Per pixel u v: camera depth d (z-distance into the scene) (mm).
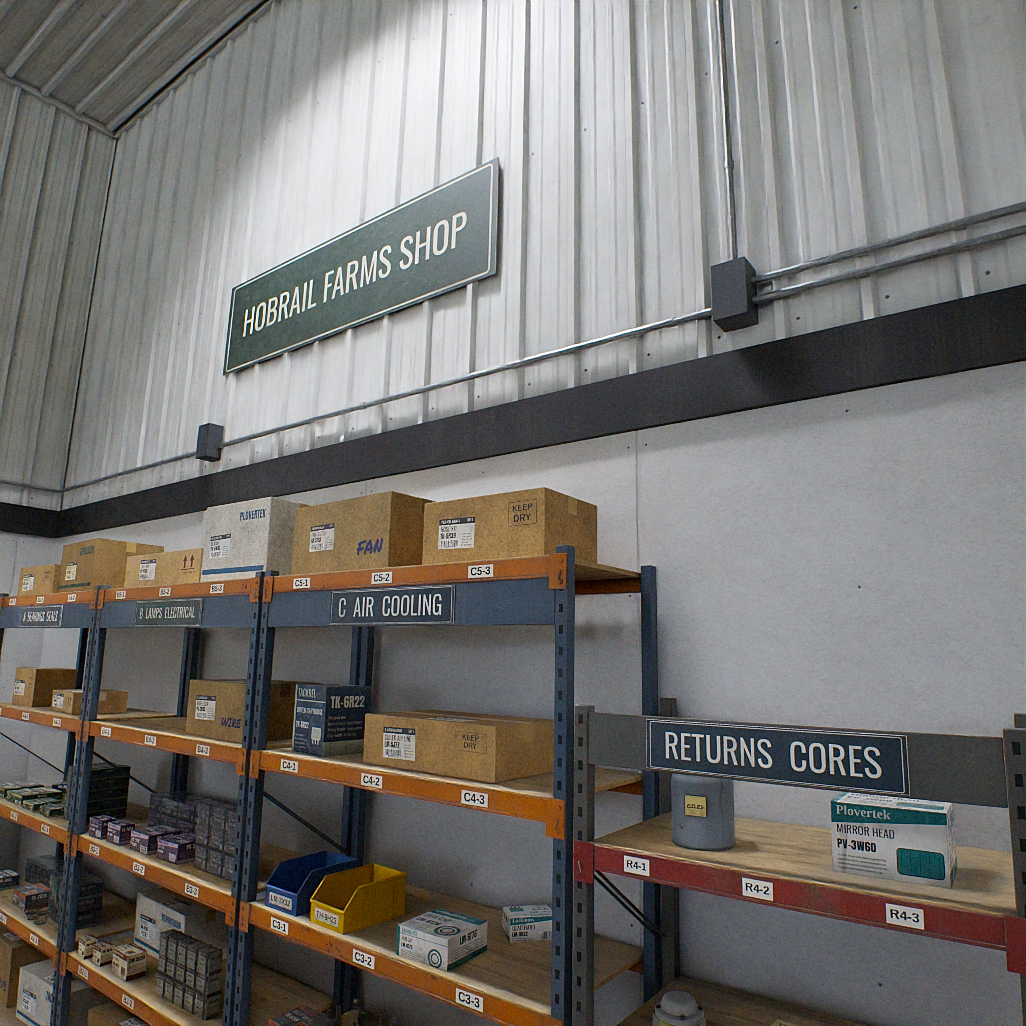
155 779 3577
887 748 1261
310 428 3233
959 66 1849
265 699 2356
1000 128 1767
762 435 2016
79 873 2938
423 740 1995
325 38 3772
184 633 3505
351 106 3510
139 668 3841
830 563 1853
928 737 1229
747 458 2031
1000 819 1548
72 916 2897
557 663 1697
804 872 1359
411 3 3349
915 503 1756
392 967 1845
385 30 3444
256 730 2332
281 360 3499
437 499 2722
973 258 1754
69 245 5006
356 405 3030
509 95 2847
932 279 1809
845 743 1303
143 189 4841
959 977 1541
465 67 3038
